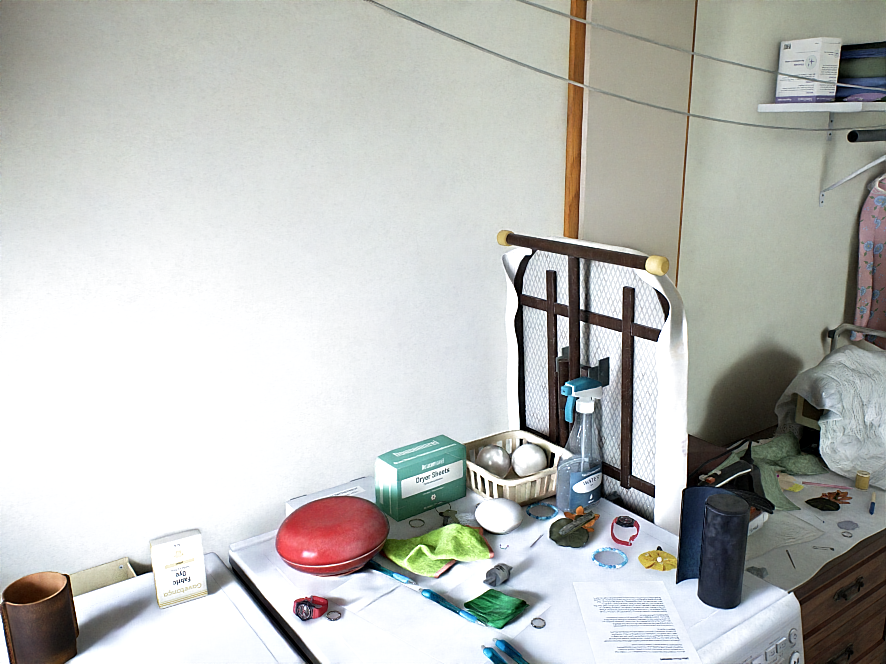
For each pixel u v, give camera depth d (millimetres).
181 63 1305
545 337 1702
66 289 1276
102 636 1154
